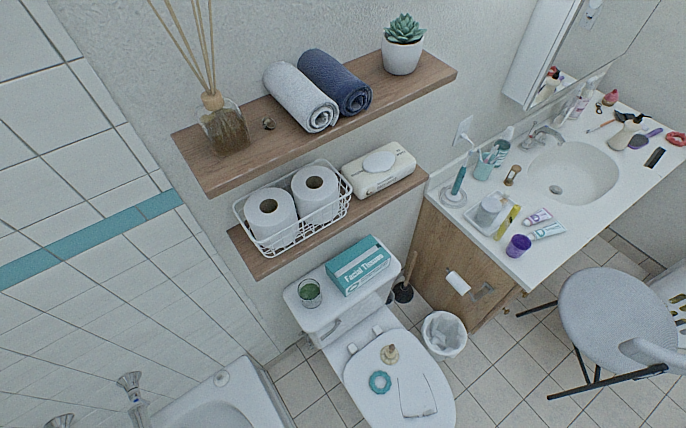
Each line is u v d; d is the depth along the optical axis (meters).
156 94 0.549
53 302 0.699
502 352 1.852
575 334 1.470
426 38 0.825
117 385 1.043
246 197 0.807
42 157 0.507
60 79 0.456
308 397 1.742
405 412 1.318
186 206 0.739
